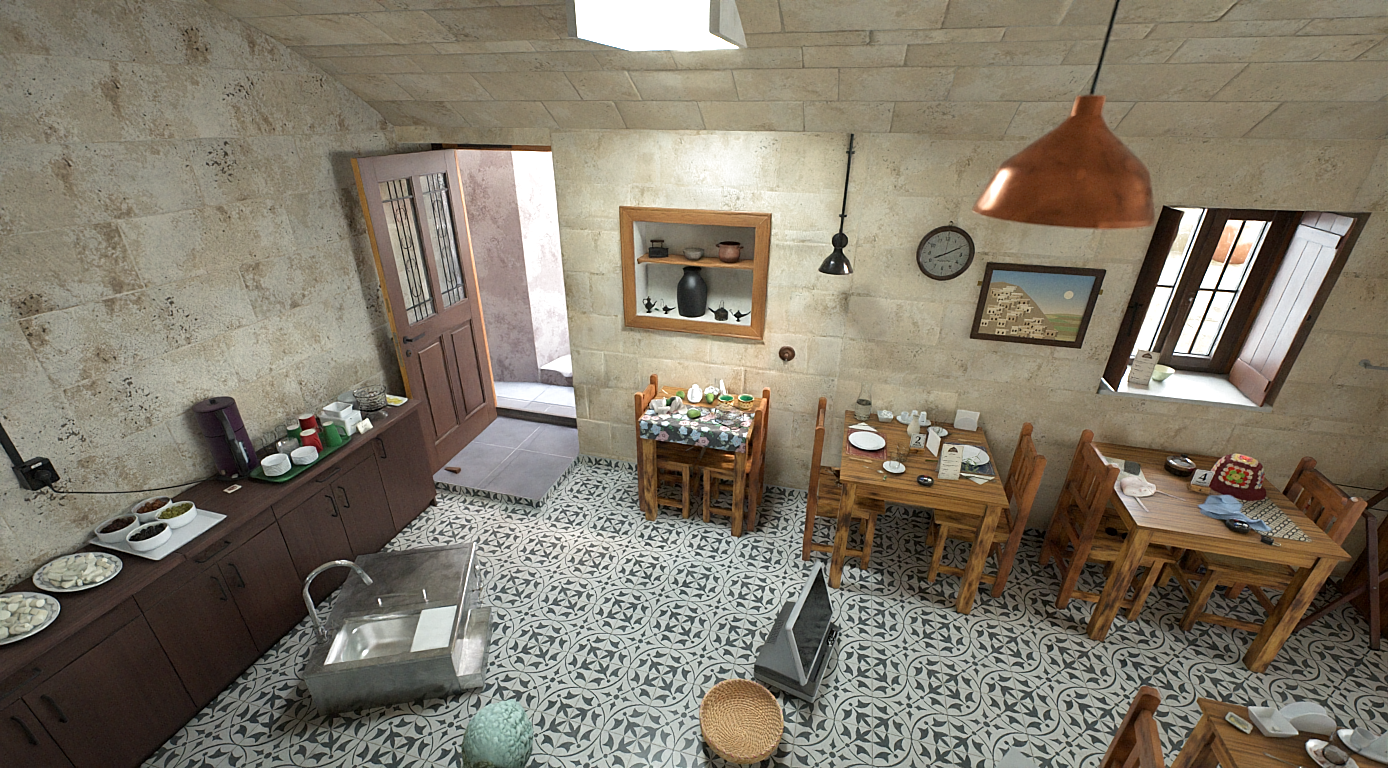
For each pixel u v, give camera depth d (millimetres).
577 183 3534
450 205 4042
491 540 3676
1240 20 1970
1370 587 2824
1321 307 2798
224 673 2641
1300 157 2578
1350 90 2243
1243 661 2881
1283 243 3058
